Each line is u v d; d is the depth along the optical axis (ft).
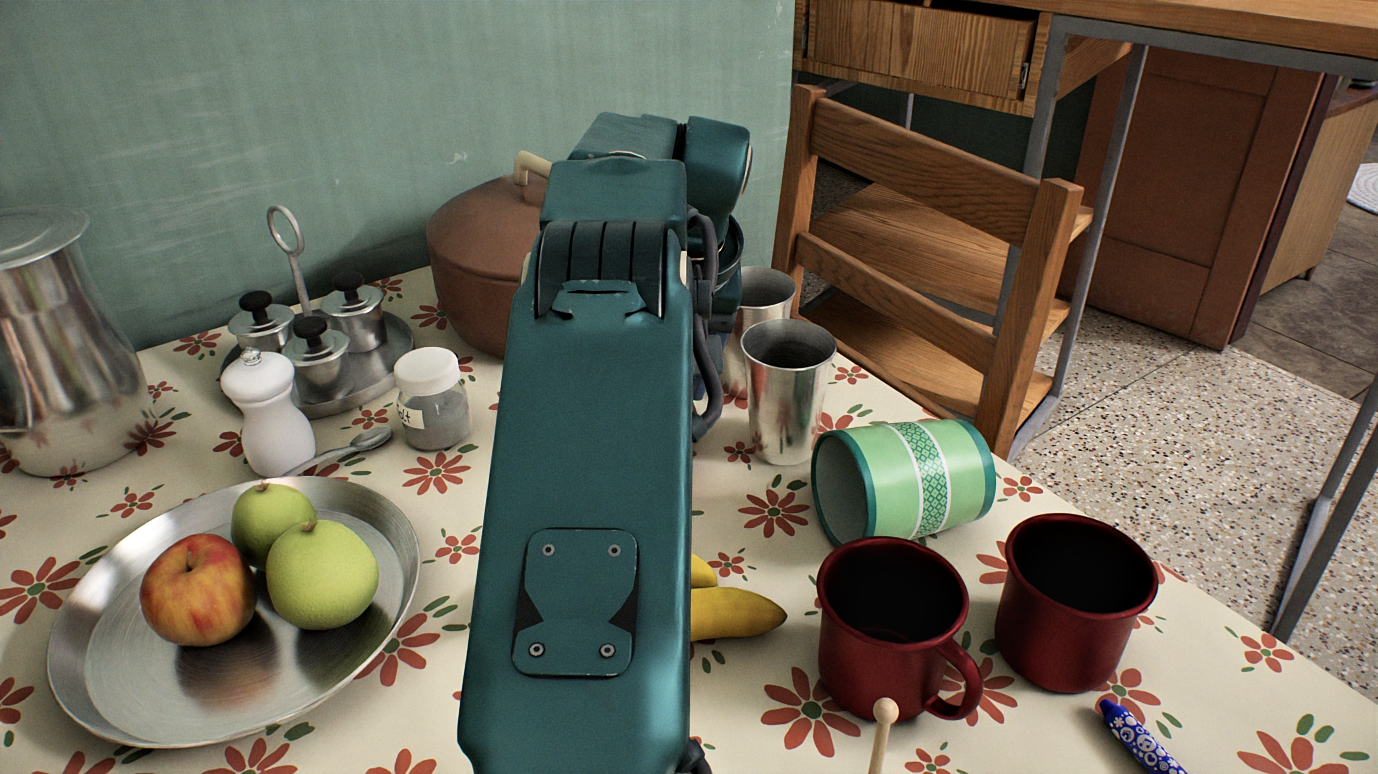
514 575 0.943
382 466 2.555
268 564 1.974
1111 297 7.913
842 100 10.449
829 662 1.847
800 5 5.039
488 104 3.461
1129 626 1.800
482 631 0.915
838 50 5.003
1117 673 1.934
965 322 3.140
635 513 0.972
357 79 3.148
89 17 2.638
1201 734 1.808
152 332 3.141
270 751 1.821
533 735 0.851
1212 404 6.883
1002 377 2.991
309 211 3.261
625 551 0.947
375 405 2.798
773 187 4.485
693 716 1.872
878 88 9.925
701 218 1.290
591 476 0.994
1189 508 5.948
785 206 3.720
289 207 3.215
